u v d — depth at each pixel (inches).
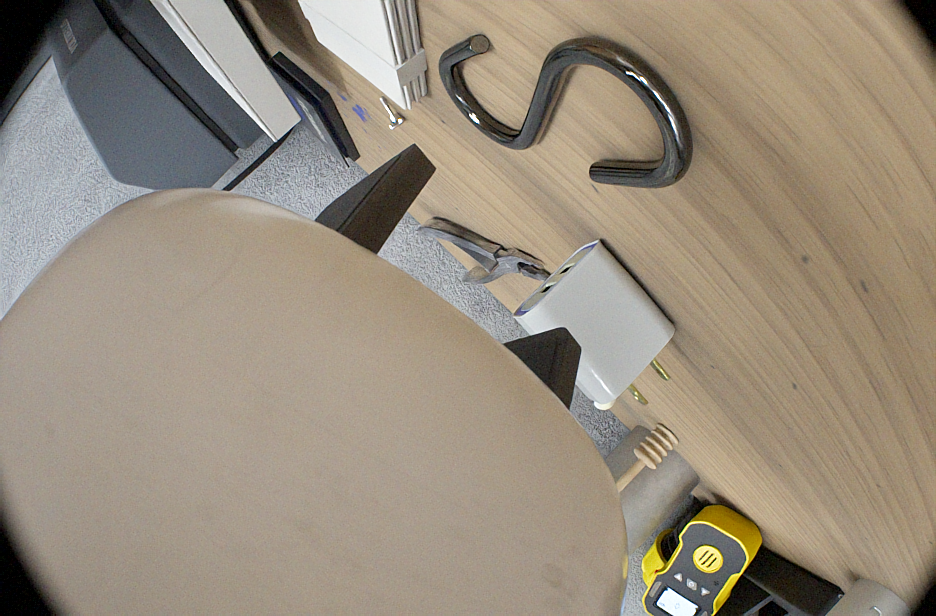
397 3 4.33
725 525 11.45
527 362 2.73
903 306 2.38
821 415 4.50
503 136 5.55
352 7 4.68
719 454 9.41
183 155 13.37
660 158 3.83
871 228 2.28
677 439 11.51
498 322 17.38
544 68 3.65
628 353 6.10
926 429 2.75
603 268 6.06
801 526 7.91
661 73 2.95
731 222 3.68
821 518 6.57
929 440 2.76
